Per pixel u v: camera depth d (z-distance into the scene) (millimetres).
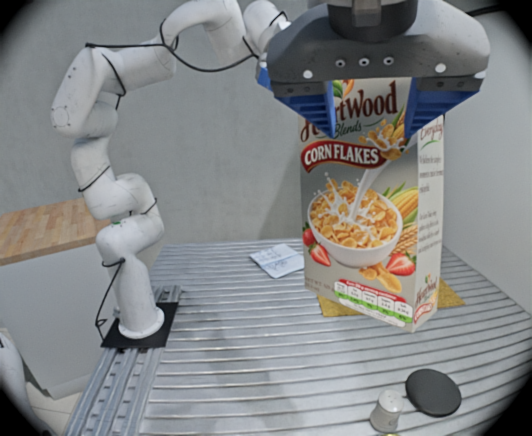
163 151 1991
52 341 1252
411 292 302
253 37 496
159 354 676
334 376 632
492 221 922
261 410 558
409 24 131
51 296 1201
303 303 885
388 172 309
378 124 311
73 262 1221
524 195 780
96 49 465
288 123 1982
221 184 2110
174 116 1909
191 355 700
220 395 592
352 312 832
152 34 1707
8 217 1496
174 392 597
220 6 442
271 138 2012
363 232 347
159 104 1873
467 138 1023
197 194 2126
